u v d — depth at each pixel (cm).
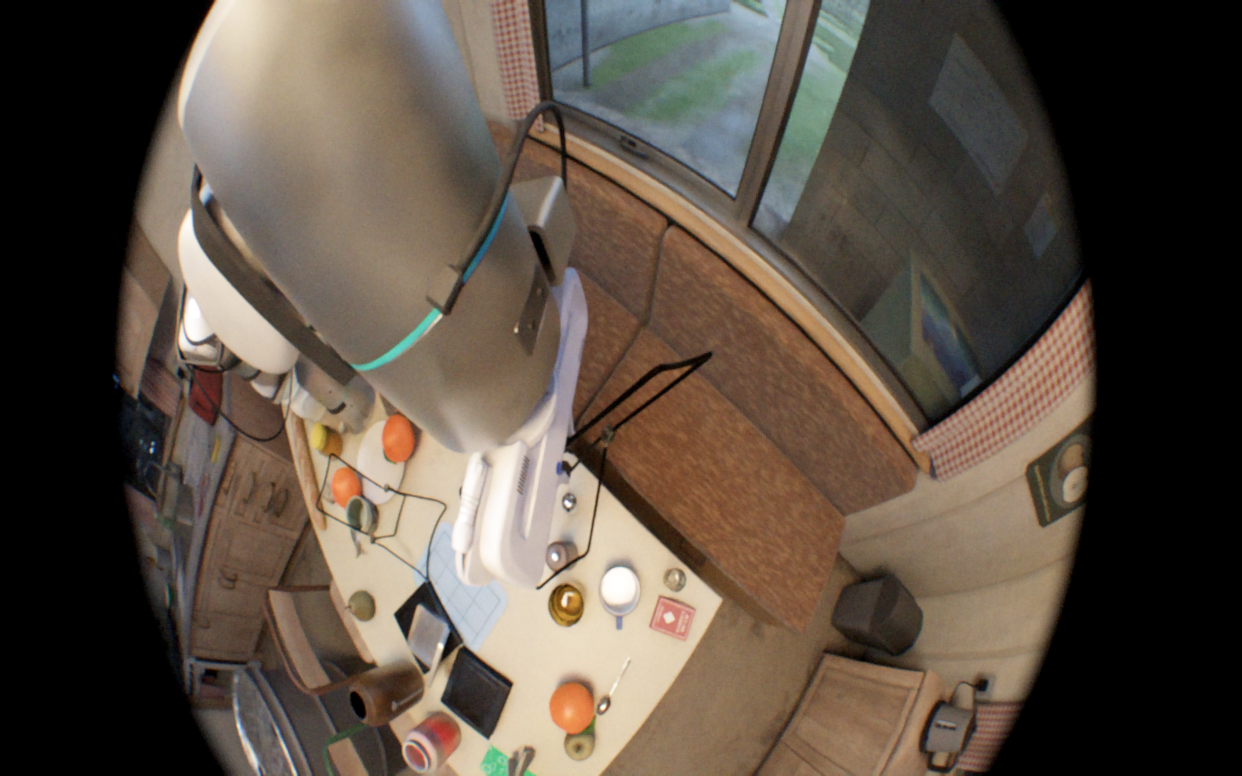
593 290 128.8
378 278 7.2
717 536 96.2
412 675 51.6
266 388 40.2
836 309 71.4
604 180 98.1
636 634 62.2
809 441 92.3
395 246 7.1
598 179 98.3
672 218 86.1
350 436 76.9
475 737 50.6
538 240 18.1
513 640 61.1
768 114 55.8
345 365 9.4
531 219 14.3
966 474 46.3
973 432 39.7
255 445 75.2
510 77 88.5
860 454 75.3
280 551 99.8
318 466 72.7
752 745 96.7
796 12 35.0
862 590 103.1
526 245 12.8
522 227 12.6
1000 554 33.7
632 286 116.2
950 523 57.2
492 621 62.2
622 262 111.2
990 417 33.2
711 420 110.0
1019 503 24.8
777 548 93.4
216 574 48.4
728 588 114.1
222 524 56.0
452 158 7.7
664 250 92.6
